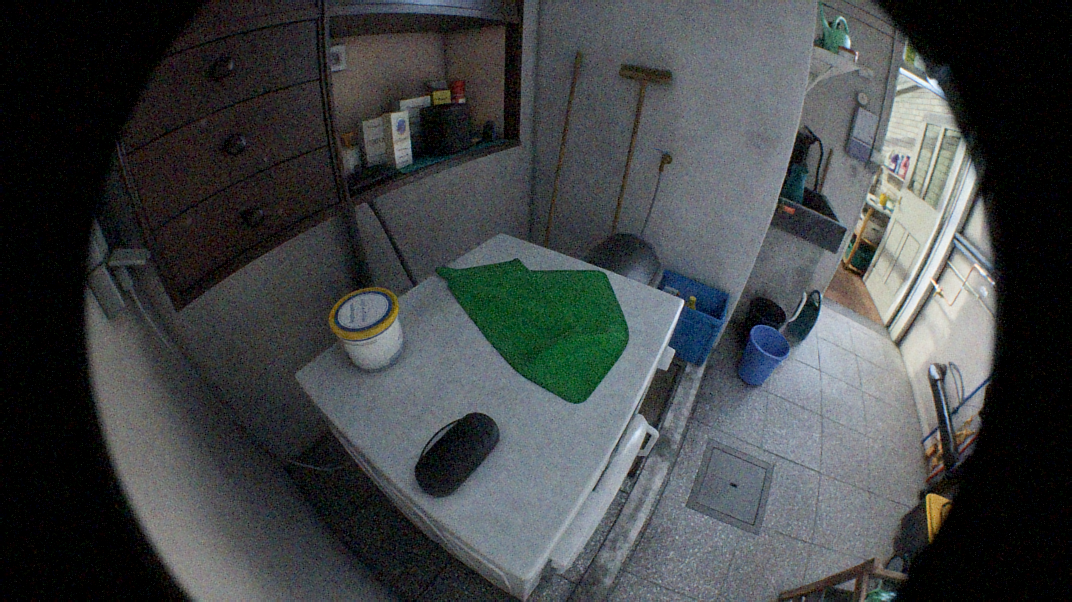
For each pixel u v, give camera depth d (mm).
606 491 562
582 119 1583
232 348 791
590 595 857
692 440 1418
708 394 1625
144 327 381
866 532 881
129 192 240
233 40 291
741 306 1998
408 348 553
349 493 1070
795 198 1748
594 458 418
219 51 280
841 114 1500
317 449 1191
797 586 799
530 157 1850
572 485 388
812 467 1232
